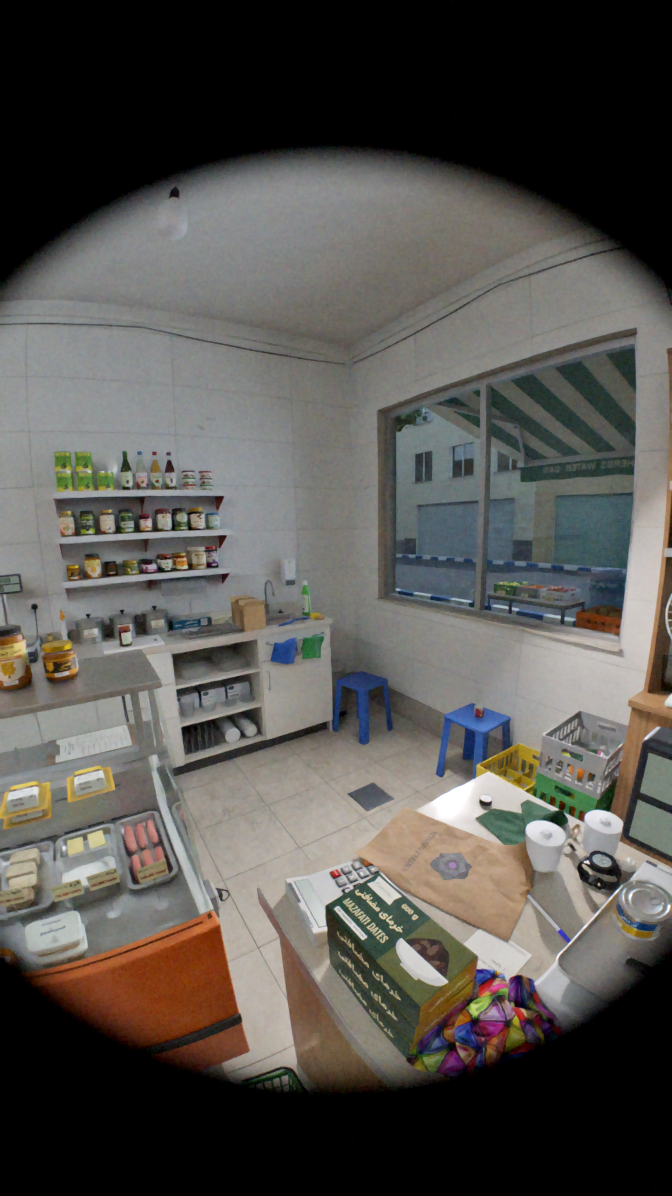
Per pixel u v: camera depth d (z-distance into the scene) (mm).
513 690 2457
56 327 2199
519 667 2400
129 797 1234
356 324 2874
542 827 755
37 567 2411
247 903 1675
